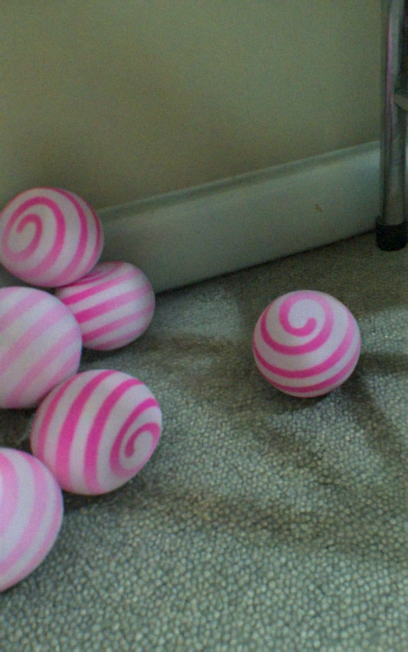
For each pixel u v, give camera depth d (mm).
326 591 340
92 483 377
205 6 502
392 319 523
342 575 347
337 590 340
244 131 557
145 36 496
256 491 396
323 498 387
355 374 474
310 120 576
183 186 558
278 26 530
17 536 331
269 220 587
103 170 527
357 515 376
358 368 479
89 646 329
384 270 583
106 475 383
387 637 319
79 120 504
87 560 369
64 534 384
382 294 553
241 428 440
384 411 441
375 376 470
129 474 401
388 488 389
